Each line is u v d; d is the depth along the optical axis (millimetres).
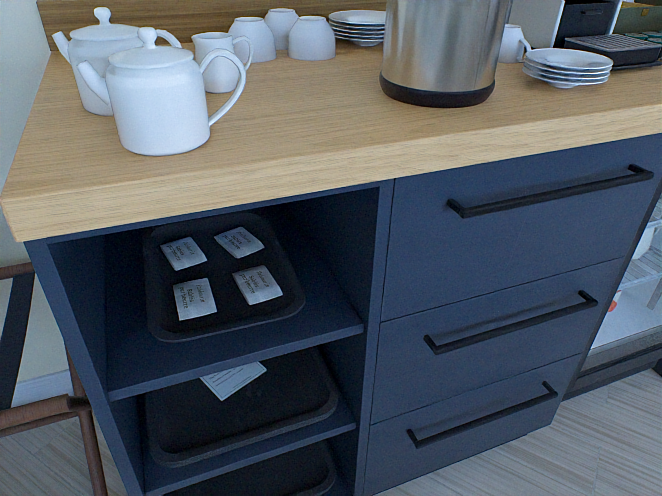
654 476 1159
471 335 824
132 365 649
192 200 476
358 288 718
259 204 532
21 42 849
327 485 977
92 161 478
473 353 857
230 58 485
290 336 698
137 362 653
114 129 550
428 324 763
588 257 828
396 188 592
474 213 609
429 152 553
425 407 895
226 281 794
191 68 471
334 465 1013
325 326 716
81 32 549
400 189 595
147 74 446
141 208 461
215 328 684
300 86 699
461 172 617
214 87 656
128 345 679
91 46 541
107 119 576
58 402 719
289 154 499
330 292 781
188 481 771
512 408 955
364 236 657
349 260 731
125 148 495
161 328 684
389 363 780
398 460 966
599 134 641
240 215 949
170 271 815
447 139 552
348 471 981
